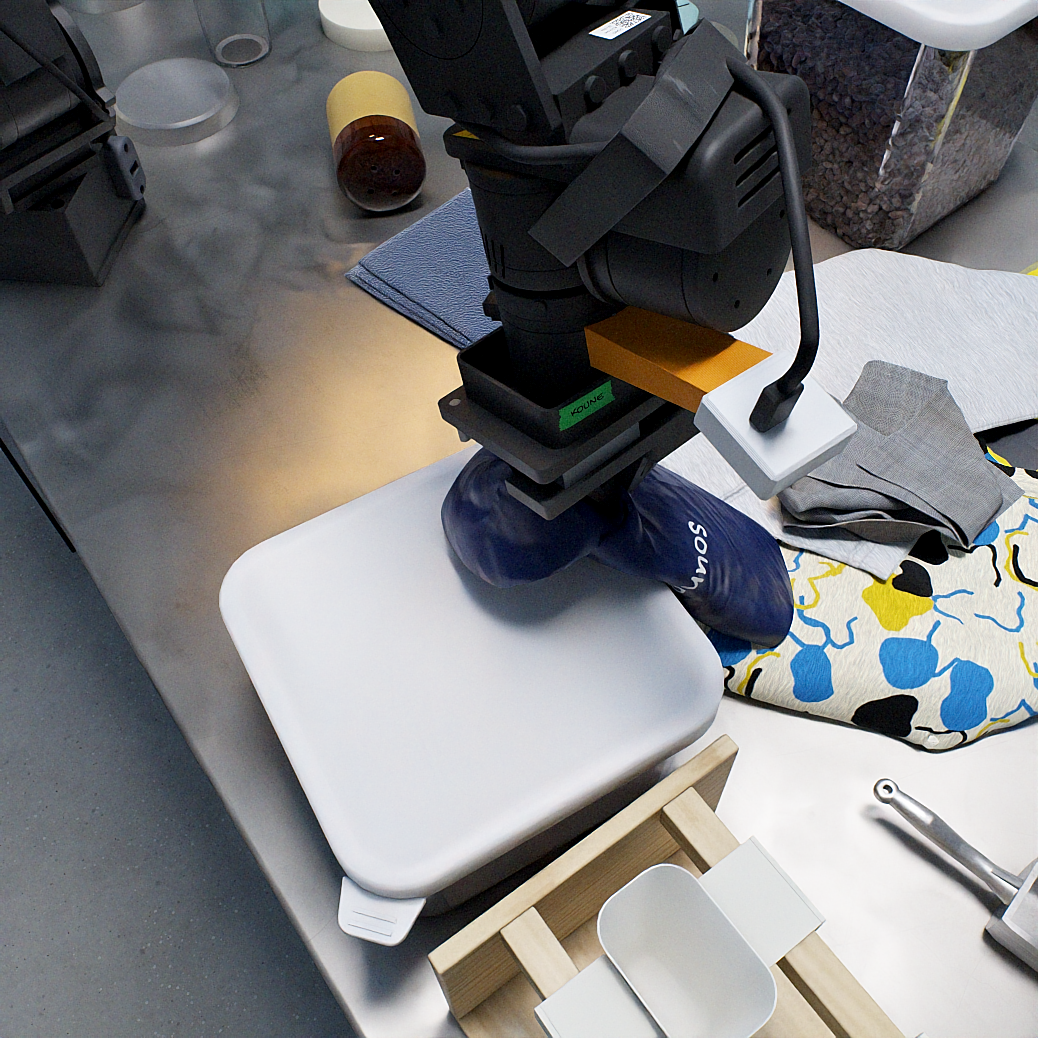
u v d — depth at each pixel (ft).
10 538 5.676
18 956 4.459
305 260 2.522
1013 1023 1.552
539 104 1.015
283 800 1.771
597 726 1.491
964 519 1.895
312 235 2.572
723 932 1.306
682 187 0.981
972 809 1.734
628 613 1.593
